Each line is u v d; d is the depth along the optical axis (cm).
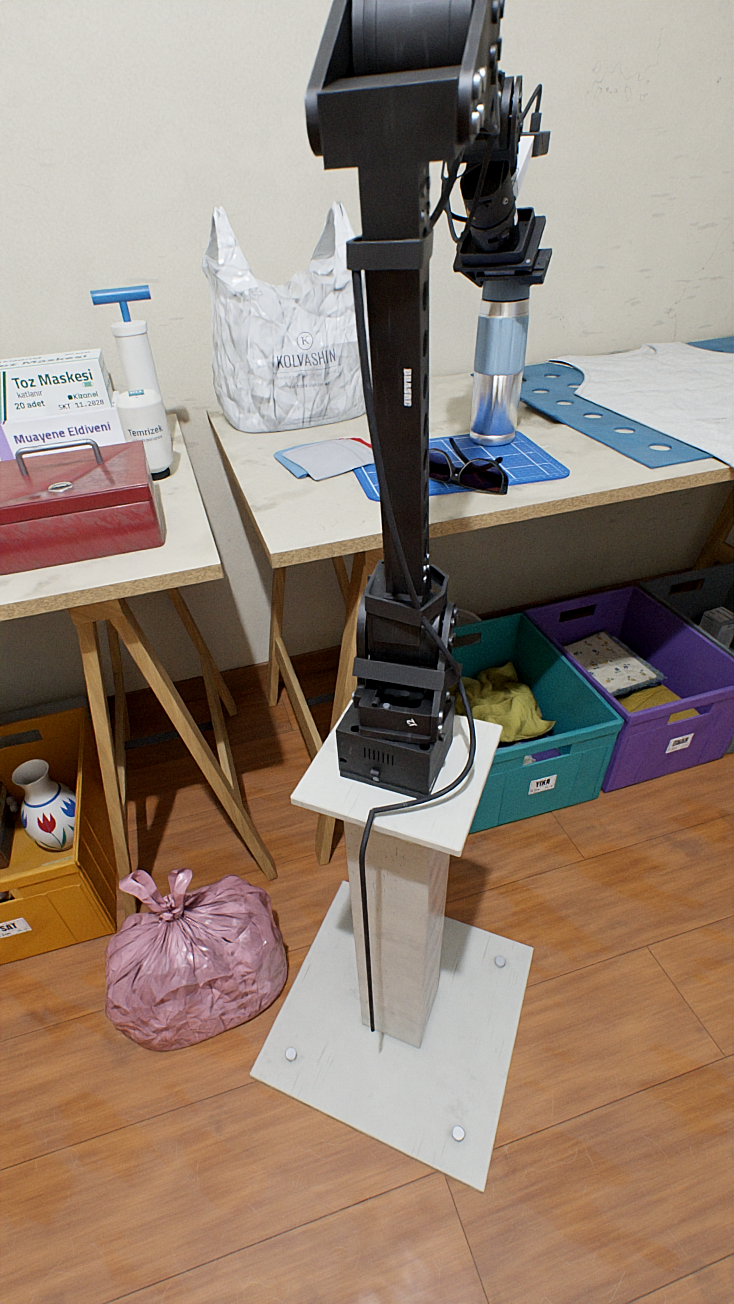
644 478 87.1
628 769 134.5
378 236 34.0
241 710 167.1
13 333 110.9
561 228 126.1
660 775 140.0
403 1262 81.0
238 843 133.6
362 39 33.2
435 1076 96.3
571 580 185.2
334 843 132.2
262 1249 82.8
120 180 102.7
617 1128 90.8
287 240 114.2
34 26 89.9
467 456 96.6
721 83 118.7
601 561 184.0
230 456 103.7
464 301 129.3
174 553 77.6
